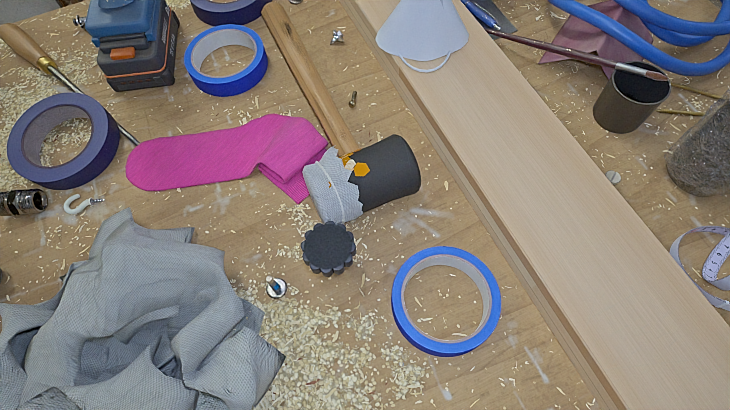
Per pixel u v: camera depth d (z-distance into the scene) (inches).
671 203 17.96
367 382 15.31
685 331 14.08
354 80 21.41
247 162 19.37
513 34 22.40
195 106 21.04
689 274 16.64
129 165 19.50
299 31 23.01
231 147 19.71
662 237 17.33
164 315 15.15
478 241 17.52
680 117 19.81
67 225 18.46
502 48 22.00
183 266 14.43
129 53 19.57
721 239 17.21
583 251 15.38
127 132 20.16
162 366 14.69
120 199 18.92
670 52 21.52
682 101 20.20
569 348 15.11
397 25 18.82
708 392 13.28
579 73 21.13
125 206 18.76
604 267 15.10
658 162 18.83
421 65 19.41
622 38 19.00
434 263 16.89
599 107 19.32
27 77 22.22
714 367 13.58
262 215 18.35
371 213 18.22
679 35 20.64
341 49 22.34
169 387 13.40
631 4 19.72
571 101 20.41
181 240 17.37
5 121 21.04
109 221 18.11
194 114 20.82
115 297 13.34
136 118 20.84
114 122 19.96
